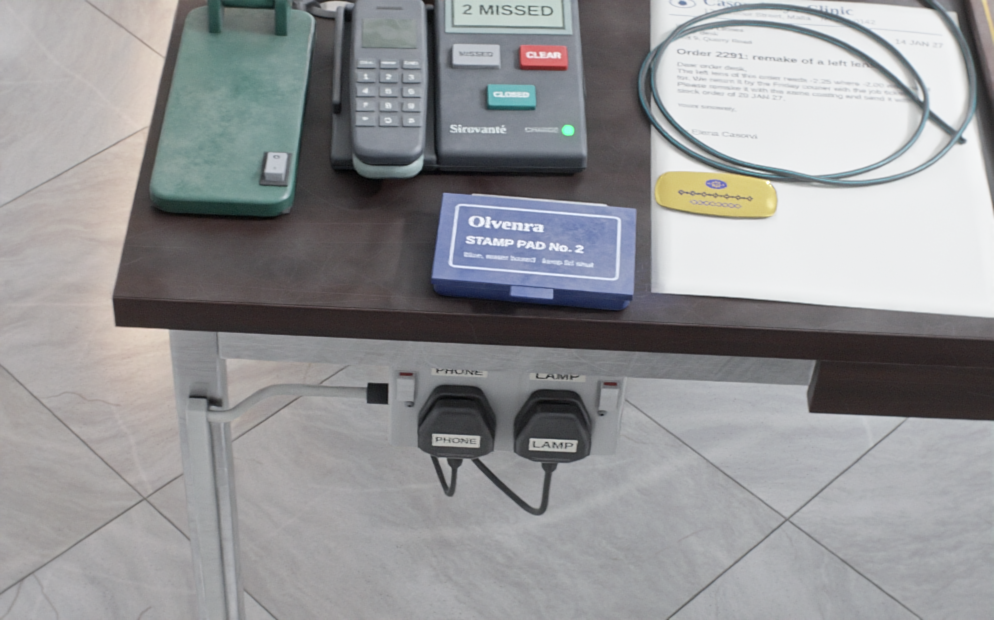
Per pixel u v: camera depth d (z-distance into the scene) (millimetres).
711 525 1979
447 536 1956
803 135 1248
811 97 1275
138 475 1993
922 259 1173
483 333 1135
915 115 1266
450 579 1919
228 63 1249
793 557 1955
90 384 2076
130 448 2017
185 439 1249
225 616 1378
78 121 2372
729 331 1129
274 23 1280
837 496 2013
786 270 1160
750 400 2101
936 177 1225
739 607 1910
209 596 1349
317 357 1190
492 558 1939
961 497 2018
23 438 2020
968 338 1129
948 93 1284
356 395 1262
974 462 2052
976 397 1202
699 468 2031
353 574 1918
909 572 1948
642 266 1158
